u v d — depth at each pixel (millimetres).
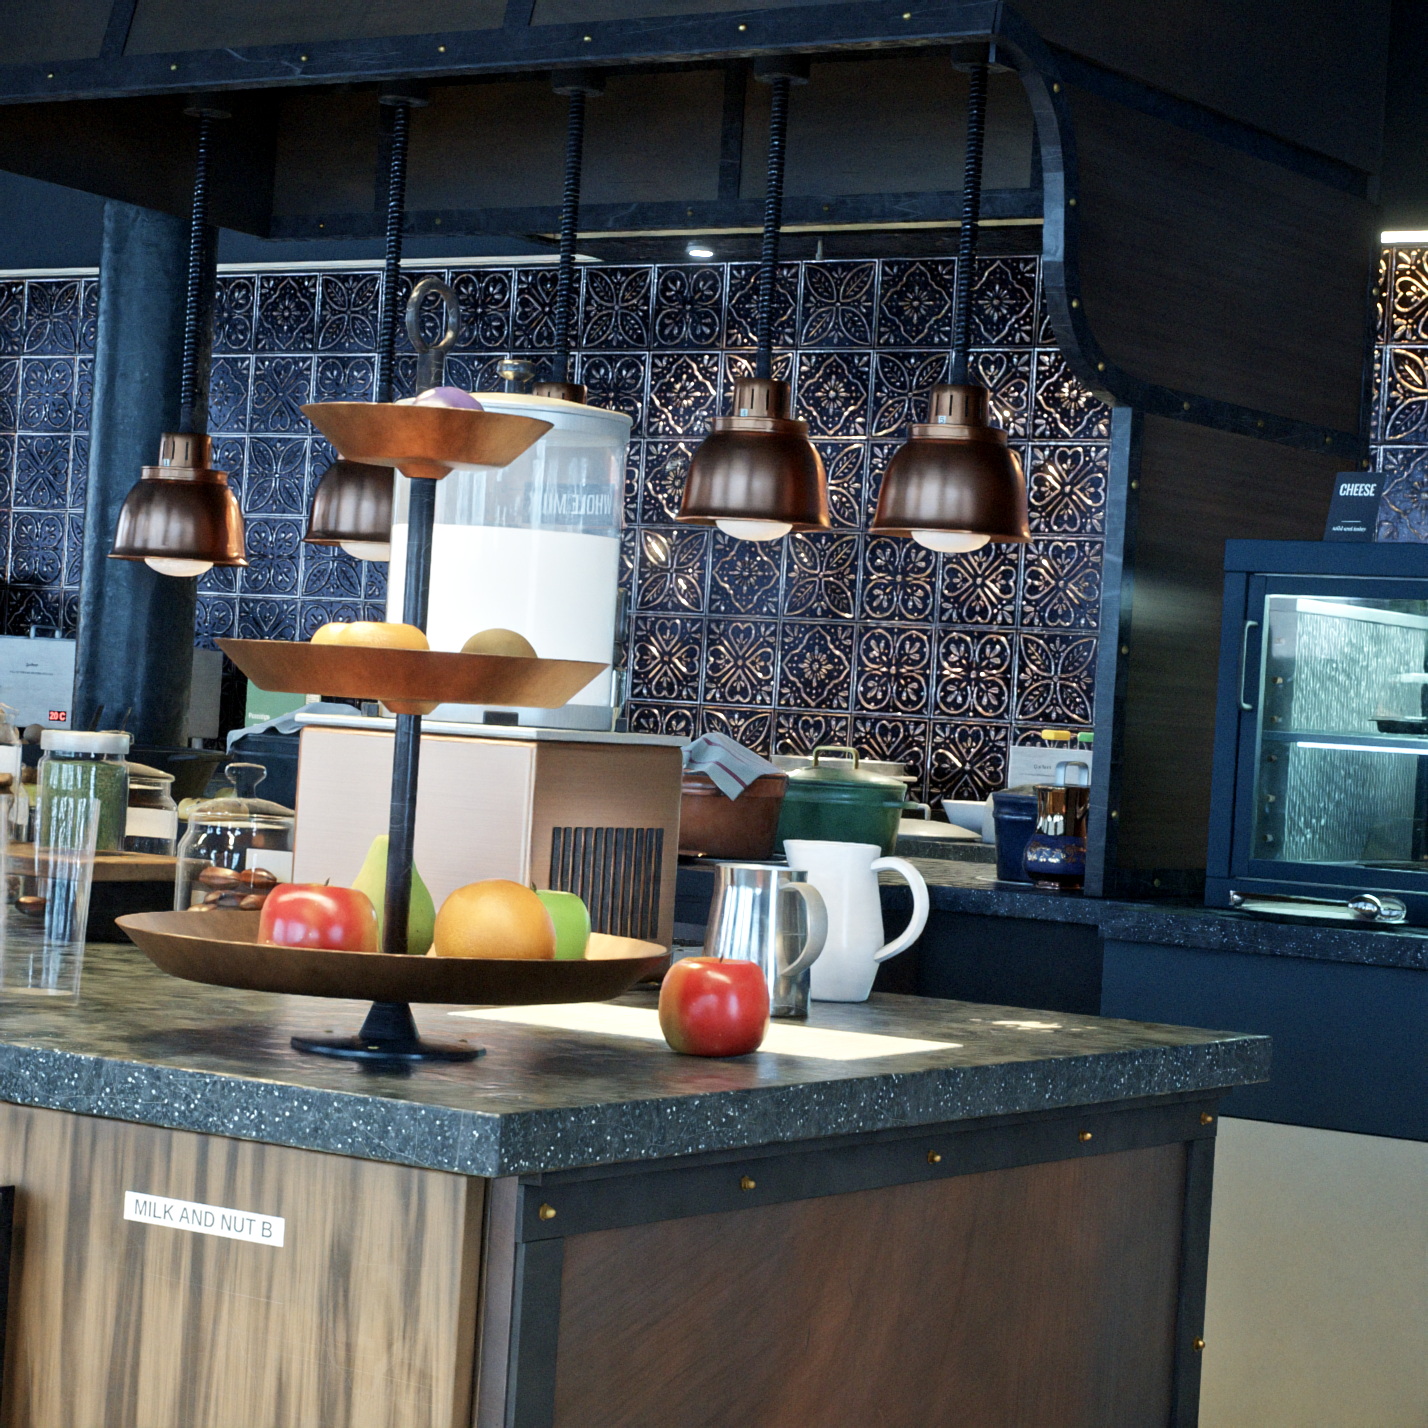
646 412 8344
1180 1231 2664
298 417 8956
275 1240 2023
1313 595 4731
